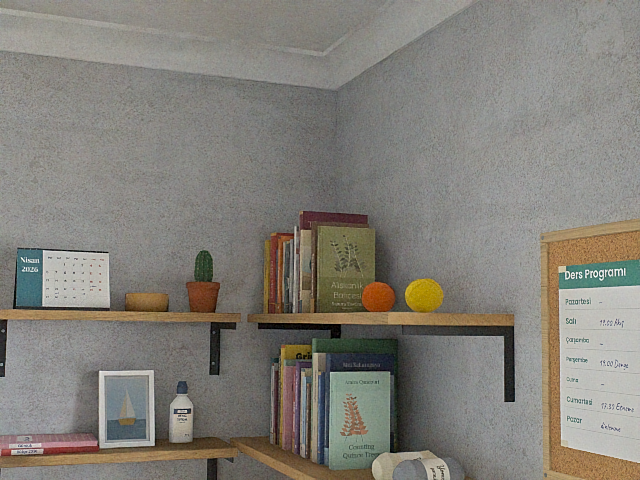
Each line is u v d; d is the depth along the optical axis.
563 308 1.410
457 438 1.725
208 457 1.990
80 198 2.128
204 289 2.084
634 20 1.302
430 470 1.497
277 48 2.279
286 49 2.288
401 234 2.001
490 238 1.647
